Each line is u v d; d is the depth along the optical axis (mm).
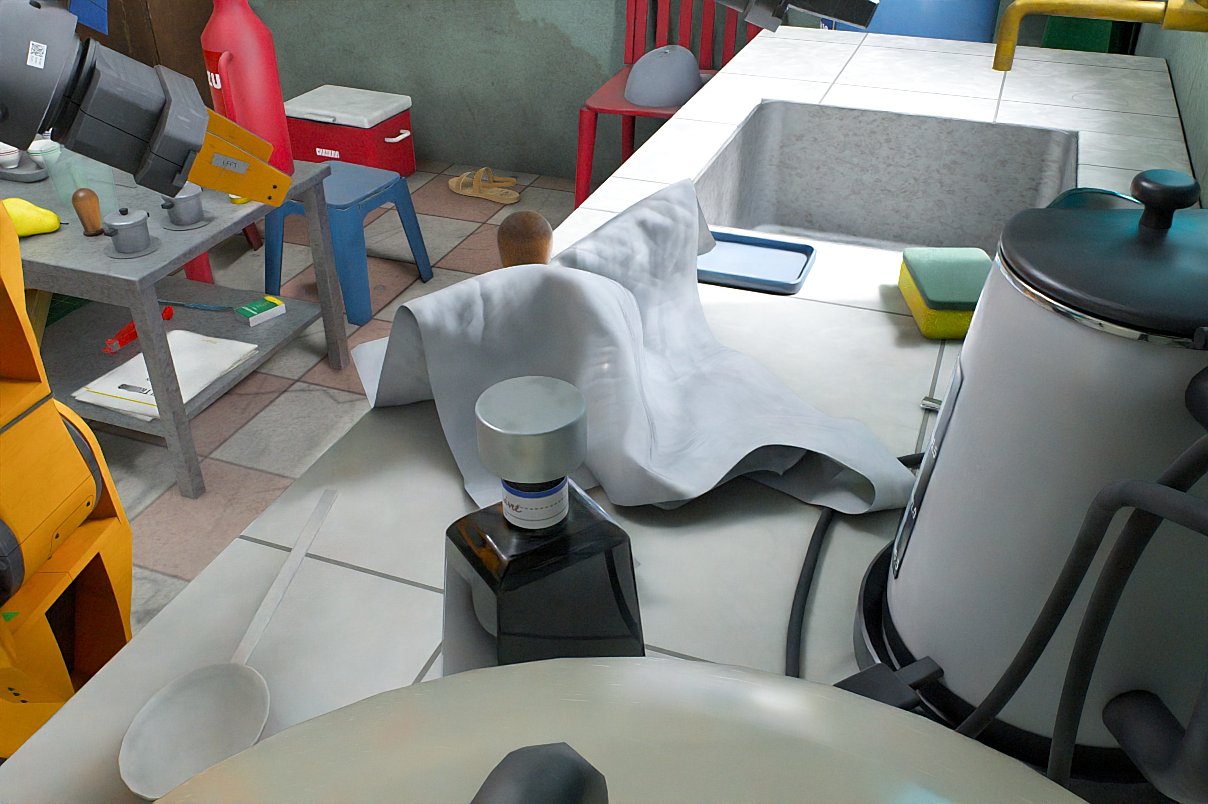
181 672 519
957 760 212
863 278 879
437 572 579
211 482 1986
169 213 1850
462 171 3343
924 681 460
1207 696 353
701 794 186
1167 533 390
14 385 881
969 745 225
